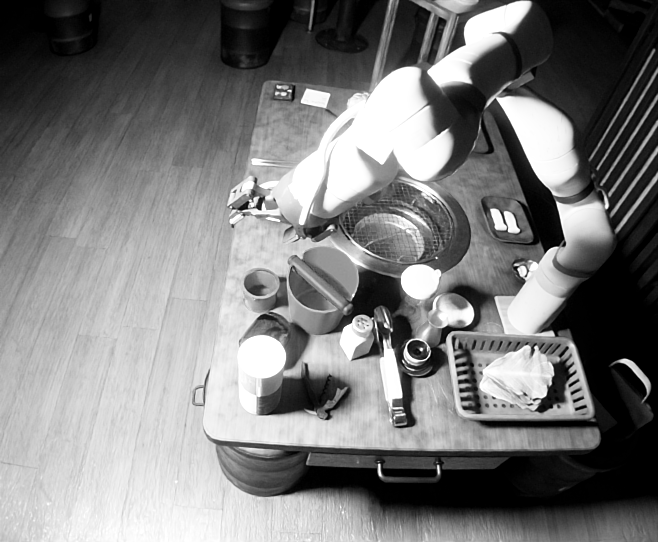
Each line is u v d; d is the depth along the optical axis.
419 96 0.409
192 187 2.255
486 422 0.932
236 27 2.762
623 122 2.111
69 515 1.320
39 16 3.206
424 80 0.411
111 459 1.450
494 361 0.956
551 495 1.441
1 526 1.258
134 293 1.852
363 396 0.937
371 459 0.921
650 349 1.819
